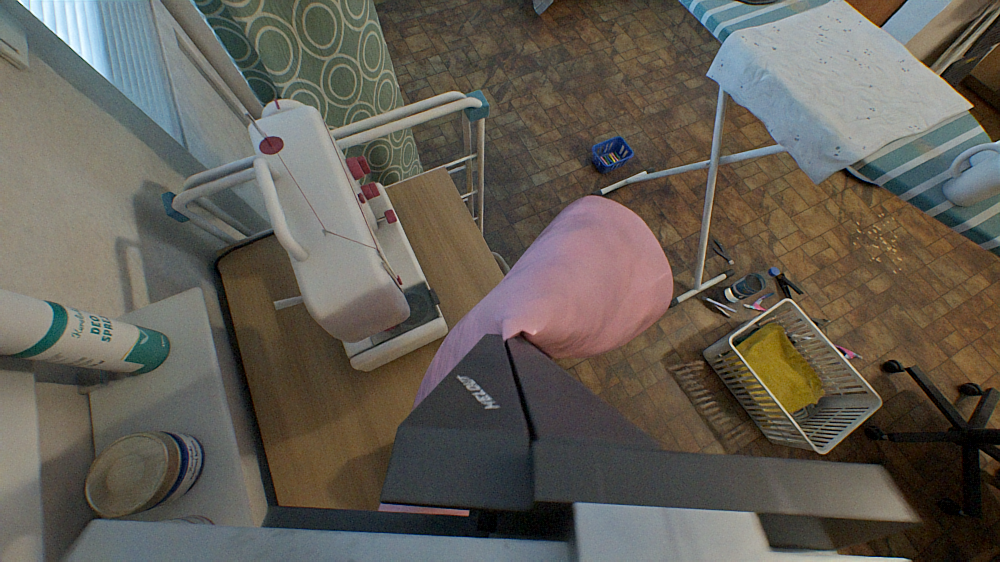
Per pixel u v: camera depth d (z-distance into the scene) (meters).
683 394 1.422
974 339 1.561
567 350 0.195
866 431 1.384
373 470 0.529
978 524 1.300
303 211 0.395
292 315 0.608
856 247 1.705
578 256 0.221
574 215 0.283
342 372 0.578
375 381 0.575
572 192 1.750
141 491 0.282
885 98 0.787
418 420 0.054
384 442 0.543
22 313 0.250
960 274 1.676
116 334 0.311
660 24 2.237
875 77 0.810
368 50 0.619
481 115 0.648
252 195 1.324
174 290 0.530
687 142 1.897
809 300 1.594
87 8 0.818
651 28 2.219
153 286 0.494
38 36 0.495
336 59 0.573
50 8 0.687
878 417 1.422
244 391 0.582
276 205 0.356
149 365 0.346
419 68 2.009
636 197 1.755
